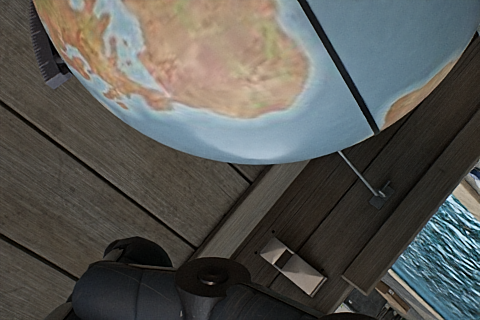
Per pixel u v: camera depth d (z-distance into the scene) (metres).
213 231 1.193
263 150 0.423
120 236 1.092
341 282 1.342
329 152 0.448
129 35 0.378
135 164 1.052
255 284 0.177
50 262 1.047
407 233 1.324
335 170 1.414
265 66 0.370
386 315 17.626
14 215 0.975
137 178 1.064
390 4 0.366
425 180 1.346
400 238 1.325
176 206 1.129
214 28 0.361
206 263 0.183
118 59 0.391
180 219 1.145
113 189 1.049
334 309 1.338
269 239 1.406
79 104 0.960
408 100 0.422
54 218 1.013
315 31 0.362
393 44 0.379
